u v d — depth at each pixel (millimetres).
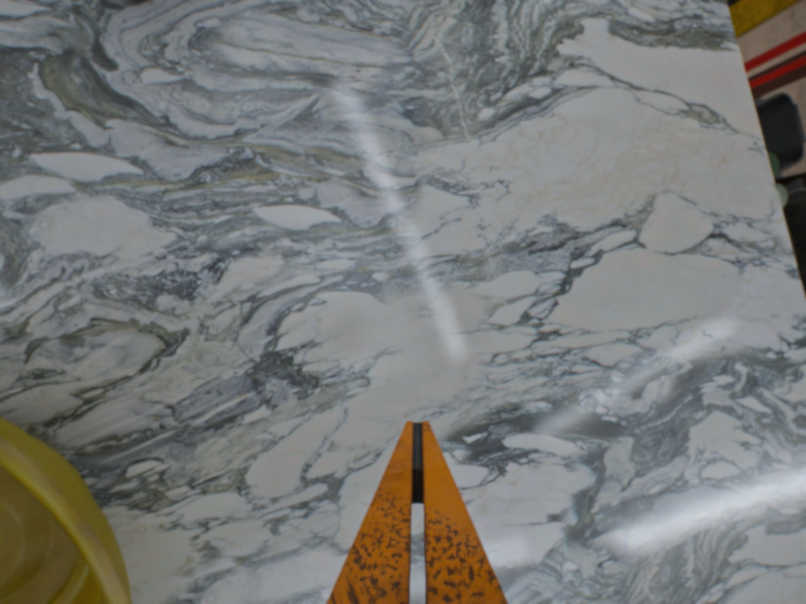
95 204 251
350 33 283
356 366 298
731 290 384
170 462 270
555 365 340
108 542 171
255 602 289
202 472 276
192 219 265
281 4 271
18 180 241
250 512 285
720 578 401
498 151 316
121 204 255
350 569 81
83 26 244
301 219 282
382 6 288
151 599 272
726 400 390
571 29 326
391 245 299
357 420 300
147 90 255
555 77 325
